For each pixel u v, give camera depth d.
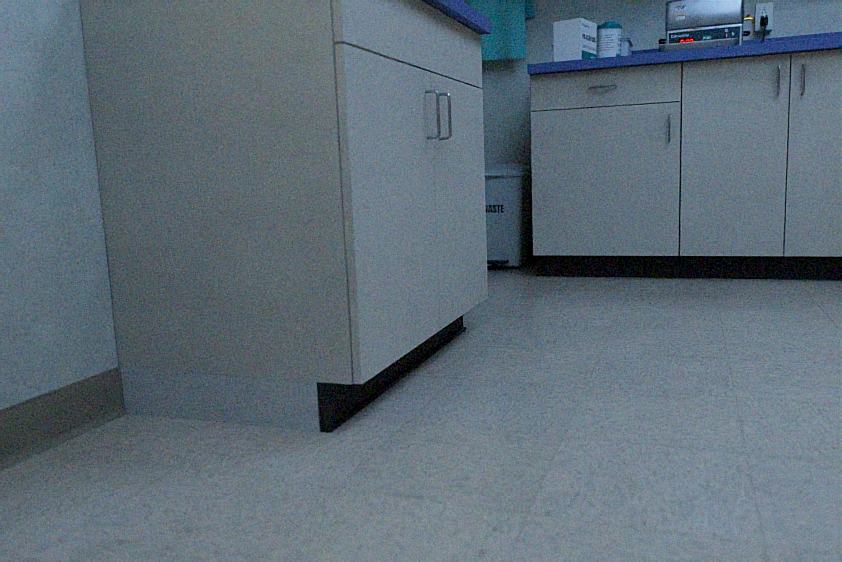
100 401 1.472
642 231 2.930
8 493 1.155
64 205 1.384
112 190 1.452
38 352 1.333
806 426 1.301
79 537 1.002
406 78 1.504
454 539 0.955
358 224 1.296
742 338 1.947
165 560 0.932
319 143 1.275
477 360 1.834
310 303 1.333
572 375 1.671
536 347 1.940
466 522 1.000
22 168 1.295
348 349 1.320
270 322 1.370
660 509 1.014
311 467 1.208
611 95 2.889
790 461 1.155
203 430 1.407
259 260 1.357
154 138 1.397
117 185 1.446
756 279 2.864
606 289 2.777
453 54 1.799
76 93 1.407
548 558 0.900
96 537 1.000
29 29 1.304
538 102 2.994
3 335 1.265
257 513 1.052
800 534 0.933
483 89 3.644
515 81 3.582
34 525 1.043
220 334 1.415
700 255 2.867
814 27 3.102
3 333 1.264
